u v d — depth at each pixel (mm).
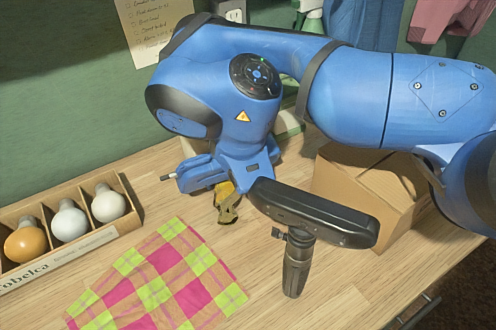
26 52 518
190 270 551
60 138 635
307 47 402
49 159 648
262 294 522
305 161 722
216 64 400
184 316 500
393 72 332
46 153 637
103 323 492
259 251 574
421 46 1180
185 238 593
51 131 616
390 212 489
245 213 630
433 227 600
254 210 634
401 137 345
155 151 754
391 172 522
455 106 318
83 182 632
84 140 666
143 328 488
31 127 591
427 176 375
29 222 583
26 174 640
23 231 537
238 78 381
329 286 529
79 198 650
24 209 595
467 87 316
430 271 542
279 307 508
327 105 358
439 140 339
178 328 488
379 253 557
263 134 448
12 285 526
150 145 768
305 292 523
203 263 559
